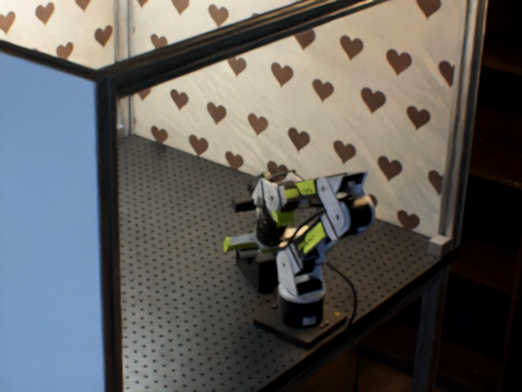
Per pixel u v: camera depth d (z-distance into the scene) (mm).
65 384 1834
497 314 3824
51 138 1653
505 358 3528
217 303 2437
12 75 1663
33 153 1691
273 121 2938
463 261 3602
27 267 1794
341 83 2764
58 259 1736
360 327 2417
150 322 2362
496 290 3472
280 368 2221
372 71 2696
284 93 2885
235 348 2281
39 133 1666
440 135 2635
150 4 3074
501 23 3463
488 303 3832
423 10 2555
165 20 3058
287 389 2264
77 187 1652
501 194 3663
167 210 2834
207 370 2208
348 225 2079
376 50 2669
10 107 1690
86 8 3031
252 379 2185
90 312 1729
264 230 2389
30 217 1746
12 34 2850
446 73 2571
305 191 2185
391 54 2647
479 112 3614
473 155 3481
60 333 1796
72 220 1684
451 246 2673
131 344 2282
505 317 3808
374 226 2788
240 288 2498
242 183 2990
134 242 2676
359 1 2057
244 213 2831
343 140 2817
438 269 2652
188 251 2644
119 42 3150
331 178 2097
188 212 2827
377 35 2654
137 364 2218
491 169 3389
